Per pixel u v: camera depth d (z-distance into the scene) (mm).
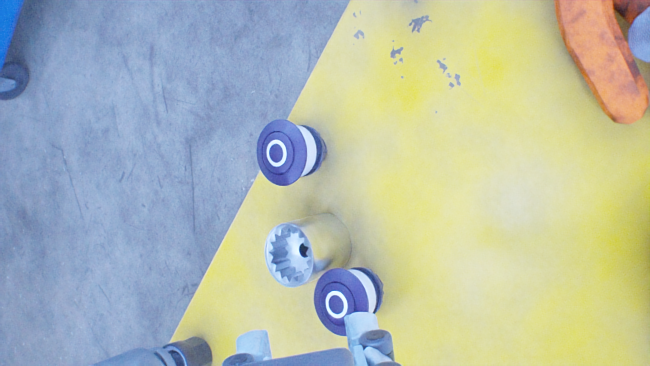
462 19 370
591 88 324
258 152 403
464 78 373
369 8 400
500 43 360
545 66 349
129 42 1845
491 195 370
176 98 1767
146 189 1857
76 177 2017
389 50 396
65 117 2021
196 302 497
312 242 385
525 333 366
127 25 1844
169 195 1811
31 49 2086
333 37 415
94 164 1967
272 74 1595
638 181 329
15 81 2055
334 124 420
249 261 466
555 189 351
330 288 381
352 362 168
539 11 348
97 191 1970
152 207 1850
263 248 459
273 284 457
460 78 374
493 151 368
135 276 1913
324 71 421
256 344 264
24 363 2259
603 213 339
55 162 2066
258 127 1631
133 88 1851
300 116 433
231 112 1672
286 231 393
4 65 2009
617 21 328
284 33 1567
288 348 455
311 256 385
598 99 322
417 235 396
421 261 396
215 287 485
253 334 271
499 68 362
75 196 2027
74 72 1981
